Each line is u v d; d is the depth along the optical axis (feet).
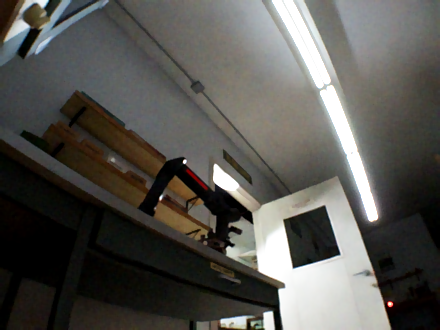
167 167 3.114
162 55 7.110
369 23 6.369
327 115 8.870
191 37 6.742
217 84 8.020
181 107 7.489
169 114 6.701
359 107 8.854
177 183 5.200
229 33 6.709
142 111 5.677
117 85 5.224
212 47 7.023
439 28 6.214
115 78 5.252
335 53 7.201
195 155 7.000
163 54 7.087
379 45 6.901
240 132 9.676
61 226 1.389
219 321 12.624
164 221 4.679
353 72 7.712
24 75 3.199
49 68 3.692
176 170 3.182
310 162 11.195
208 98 8.347
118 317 3.074
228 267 2.644
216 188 14.387
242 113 8.981
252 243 21.062
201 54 7.178
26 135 1.441
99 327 2.770
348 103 8.714
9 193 1.143
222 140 9.196
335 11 6.165
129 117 5.177
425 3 5.668
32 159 1.239
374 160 11.273
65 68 4.028
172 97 7.256
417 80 7.827
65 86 3.901
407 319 12.898
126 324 3.121
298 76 7.863
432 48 6.793
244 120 9.232
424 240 14.825
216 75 7.762
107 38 5.534
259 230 9.136
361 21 6.342
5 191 1.126
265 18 6.385
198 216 5.880
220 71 7.658
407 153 10.964
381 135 10.003
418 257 14.529
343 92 7.917
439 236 20.791
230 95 8.372
